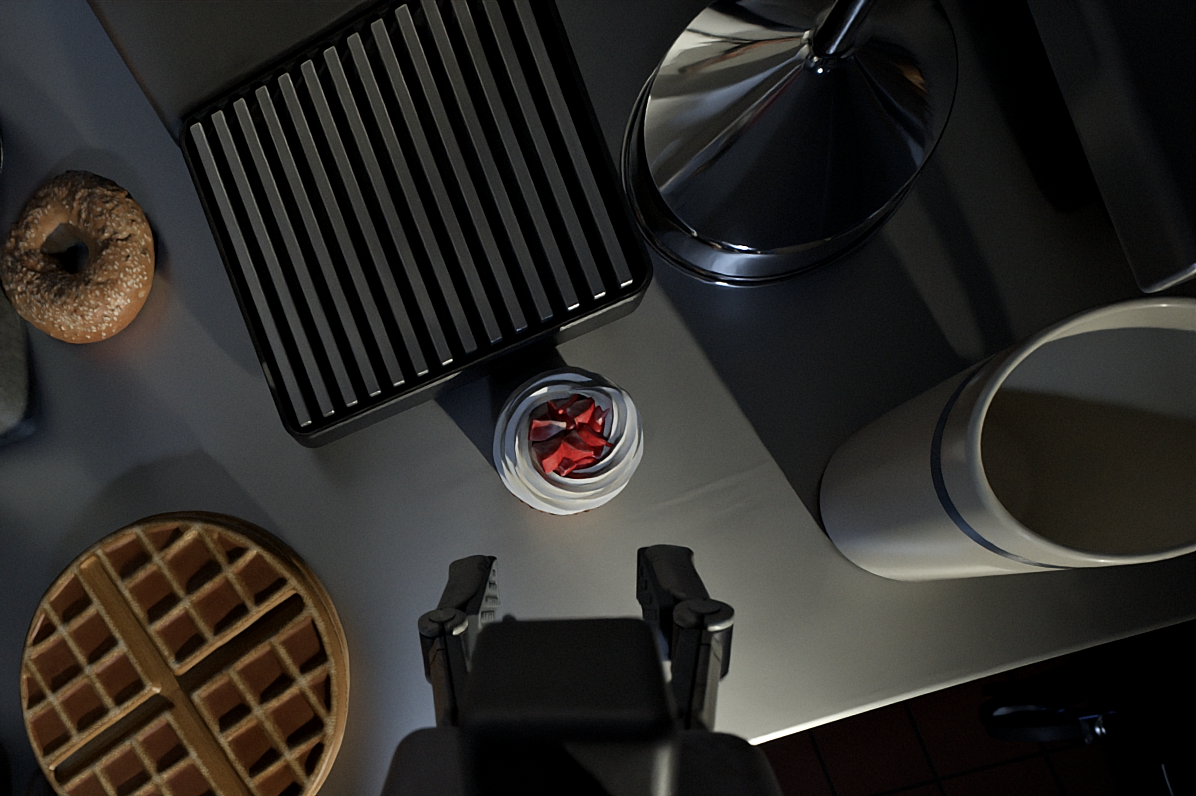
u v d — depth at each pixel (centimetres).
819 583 31.4
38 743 35.0
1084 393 25.4
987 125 29.8
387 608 35.2
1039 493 28.5
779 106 27.2
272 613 32.8
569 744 6.9
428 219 32.7
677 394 32.3
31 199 38.3
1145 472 24.4
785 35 26.9
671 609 14.7
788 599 31.6
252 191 34.3
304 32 31.0
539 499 29.8
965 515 22.8
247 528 34.5
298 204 31.7
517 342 30.2
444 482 34.5
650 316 32.4
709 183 29.1
